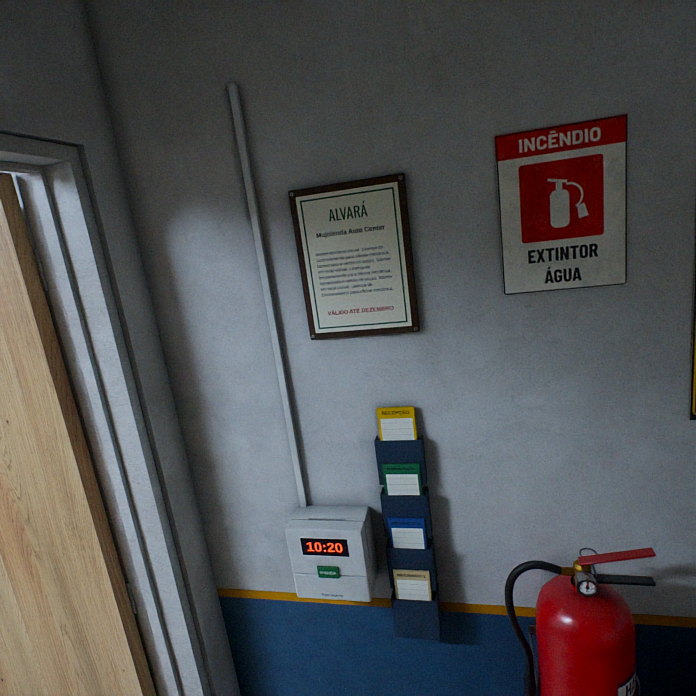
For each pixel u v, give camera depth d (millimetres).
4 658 1356
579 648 896
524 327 969
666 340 917
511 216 919
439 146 919
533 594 1117
